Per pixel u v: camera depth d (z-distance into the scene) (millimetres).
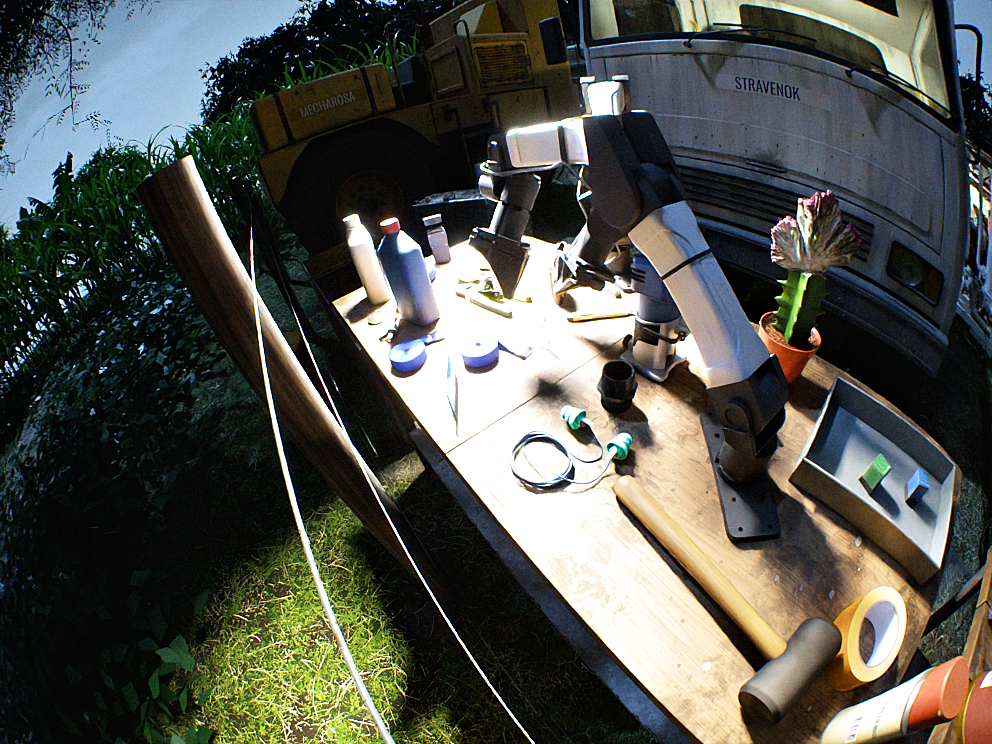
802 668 174
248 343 430
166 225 308
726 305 319
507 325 747
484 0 2766
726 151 1265
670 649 279
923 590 153
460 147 3674
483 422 563
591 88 517
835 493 303
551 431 523
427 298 775
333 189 2663
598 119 302
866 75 398
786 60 720
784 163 1054
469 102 2759
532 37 2753
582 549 385
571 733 743
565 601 351
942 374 1048
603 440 490
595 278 580
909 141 399
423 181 3001
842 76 528
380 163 2746
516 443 507
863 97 501
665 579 334
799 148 949
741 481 374
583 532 400
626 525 393
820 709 153
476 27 2793
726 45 904
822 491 321
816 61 593
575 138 363
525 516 433
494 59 2752
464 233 1847
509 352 679
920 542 204
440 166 4233
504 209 552
